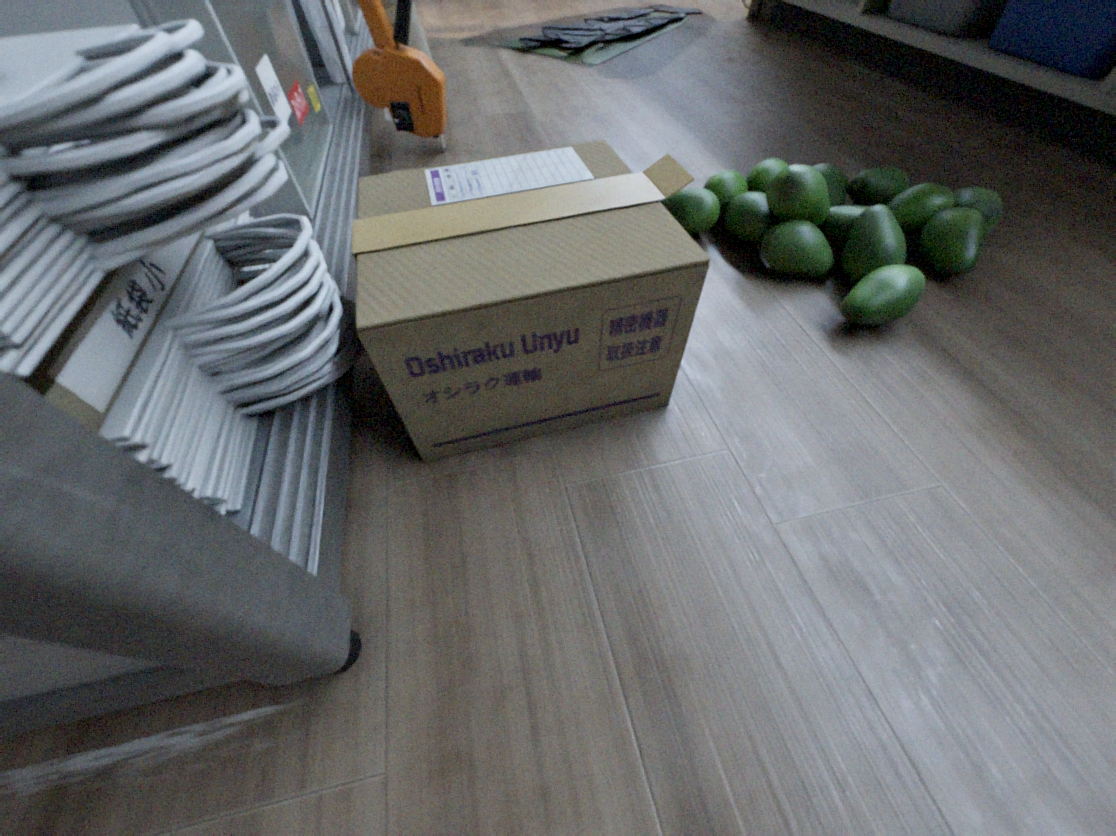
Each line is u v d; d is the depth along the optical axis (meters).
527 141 0.809
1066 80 0.663
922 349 0.441
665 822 0.237
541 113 0.892
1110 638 0.280
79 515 0.120
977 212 0.483
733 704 0.268
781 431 0.389
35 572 0.112
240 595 0.178
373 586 0.322
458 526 0.348
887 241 0.457
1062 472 0.352
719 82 0.955
